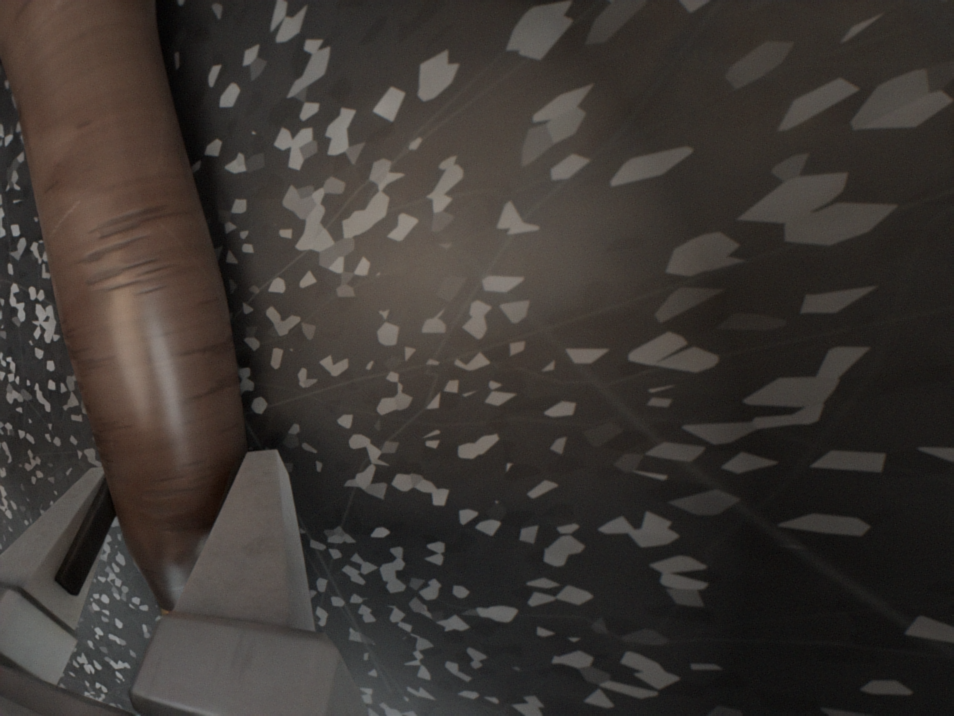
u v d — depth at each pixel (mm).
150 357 62
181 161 58
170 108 57
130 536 78
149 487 70
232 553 55
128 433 68
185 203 58
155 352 61
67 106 55
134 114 54
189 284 59
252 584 50
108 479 78
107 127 54
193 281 59
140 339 61
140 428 66
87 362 68
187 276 59
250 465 65
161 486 68
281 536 53
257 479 62
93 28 51
